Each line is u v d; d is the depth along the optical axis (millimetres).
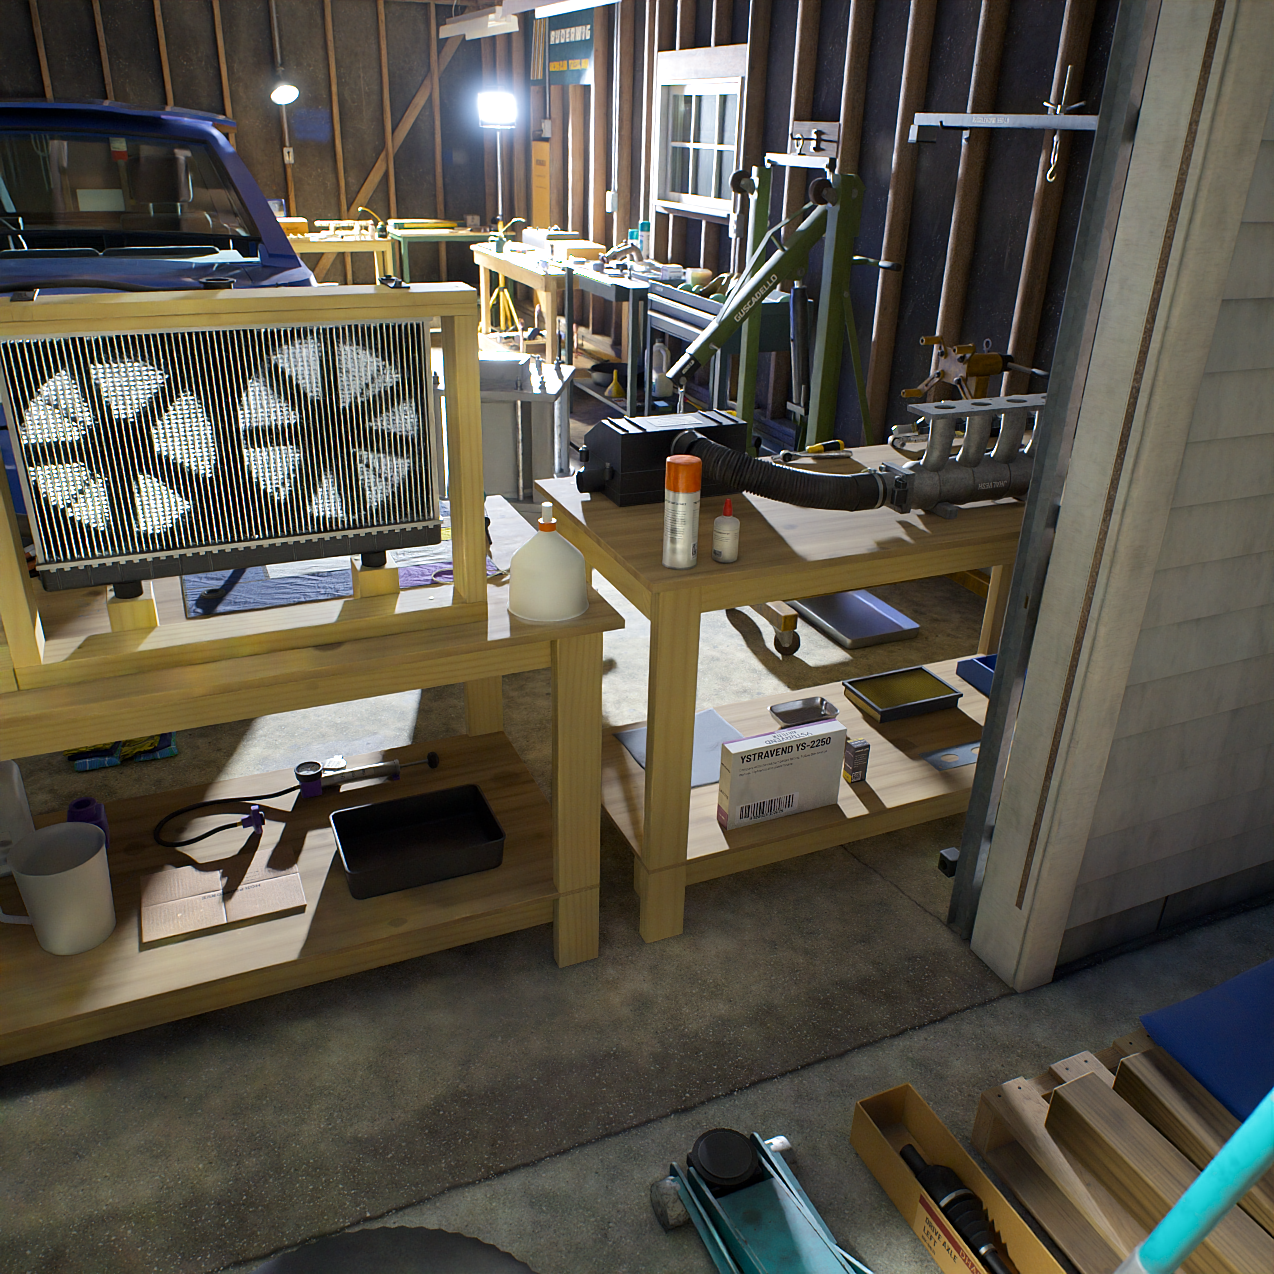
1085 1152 1697
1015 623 2099
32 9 7458
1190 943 2379
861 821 2510
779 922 2408
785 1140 1805
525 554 1900
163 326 1513
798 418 4536
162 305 1502
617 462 2275
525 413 3406
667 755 2140
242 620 1795
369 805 2297
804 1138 1894
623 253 6061
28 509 1637
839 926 2401
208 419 1696
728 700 3329
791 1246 1582
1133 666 1960
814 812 2450
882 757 2672
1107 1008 2195
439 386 3346
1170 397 1707
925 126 3949
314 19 8245
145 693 1639
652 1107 1945
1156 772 2120
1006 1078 2026
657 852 2236
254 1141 1856
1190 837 2273
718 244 5800
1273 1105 759
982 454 2297
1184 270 1621
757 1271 1549
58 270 2945
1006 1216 1682
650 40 6010
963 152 3900
